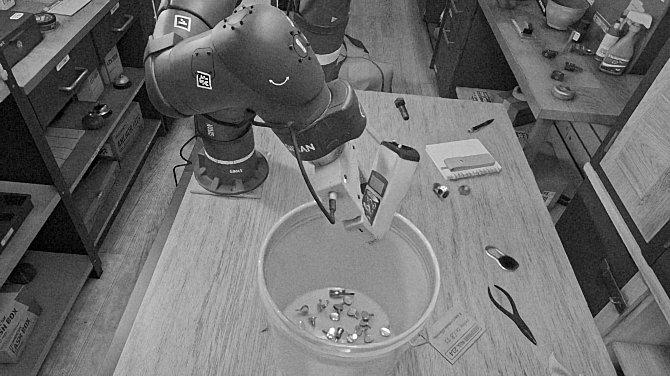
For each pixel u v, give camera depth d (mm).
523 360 965
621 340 1403
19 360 1501
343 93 513
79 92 1994
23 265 1732
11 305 1453
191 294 1014
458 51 2614
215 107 506
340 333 950
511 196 1335
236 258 1094
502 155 1474
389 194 643
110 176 2061
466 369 940
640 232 1291
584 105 1519
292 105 475
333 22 872
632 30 1590
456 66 2649
